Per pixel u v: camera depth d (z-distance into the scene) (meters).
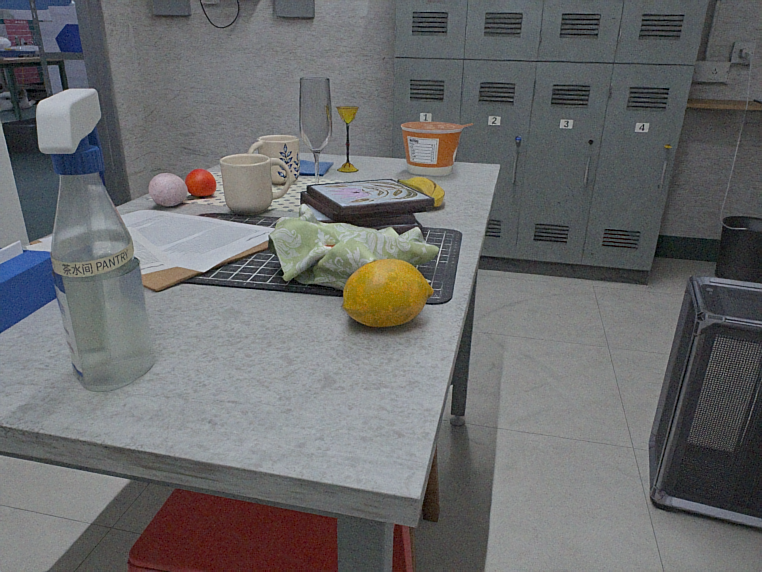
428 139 1.294
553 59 2.437
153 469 0.461
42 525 1.359
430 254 0.772
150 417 0.492
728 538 1.358
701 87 2.750
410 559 1.015
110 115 3.175
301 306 0.696
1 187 2.069
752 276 2.718
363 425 0.487
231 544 0.730
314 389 0.535
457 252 0.868
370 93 3.096
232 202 1.018
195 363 0.573
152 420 0.489
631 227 2.628
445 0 2.441
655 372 2.027
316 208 0.965
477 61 2.504
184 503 0.792
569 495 1.476
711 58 2.697
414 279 0.623
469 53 2.499
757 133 2.772
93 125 0.489
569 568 1.274
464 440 1.670
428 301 0.708
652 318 2.417
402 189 1.001
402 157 2.734
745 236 2.656
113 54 3.117
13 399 0.513
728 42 2.659
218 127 3.356
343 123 3.188
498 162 2.647
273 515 0.775
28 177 4.497
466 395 1.704
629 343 2.216
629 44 2.356
